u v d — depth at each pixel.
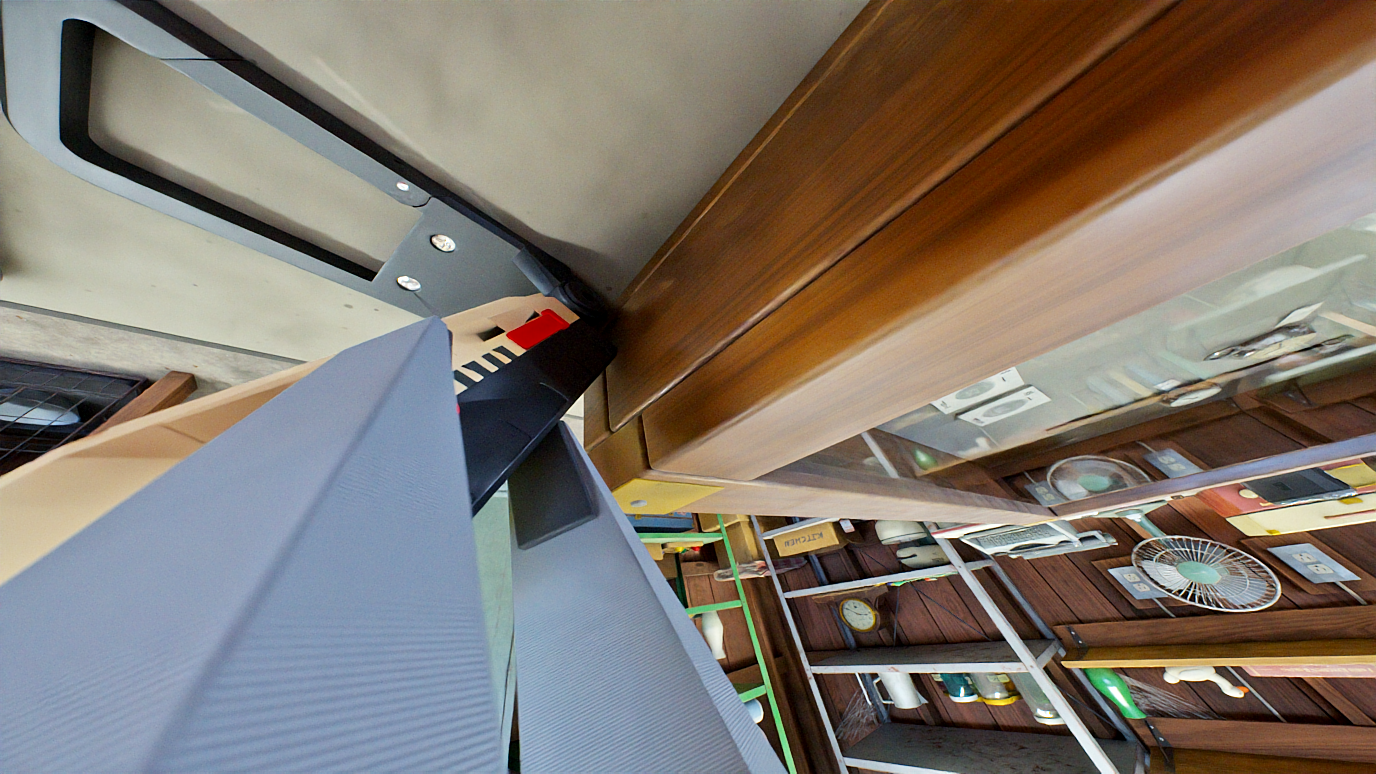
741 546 2.114
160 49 0.069
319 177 0.096
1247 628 1.130
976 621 1.672
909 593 1.899
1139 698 1.286
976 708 1.573
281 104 0.078
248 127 0.086
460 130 0.092
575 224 0.118
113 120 0.081
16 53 0.067
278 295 0.125
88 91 0.077
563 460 0.068
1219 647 1.118
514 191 0.106
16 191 0.090
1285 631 1.085
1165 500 1.241
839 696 1.970
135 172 0.088
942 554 1.649
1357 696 1.029
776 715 1.376
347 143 0.086
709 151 0.105
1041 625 1.457
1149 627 1.262
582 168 0.104
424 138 0.092
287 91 0.079
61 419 0.984
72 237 0.100
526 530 0.058
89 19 0.065
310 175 0.096
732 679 1.860
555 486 0.064
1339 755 0.972
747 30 0.083
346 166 0.090
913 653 1.564
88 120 0.081
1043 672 1.139
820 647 2.129
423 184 0.096
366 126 0.089
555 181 0.106
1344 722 1.030
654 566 0.057
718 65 0.088
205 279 0.116
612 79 0.088
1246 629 1.131
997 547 1.310
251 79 0.075
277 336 0.140
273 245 0.104
